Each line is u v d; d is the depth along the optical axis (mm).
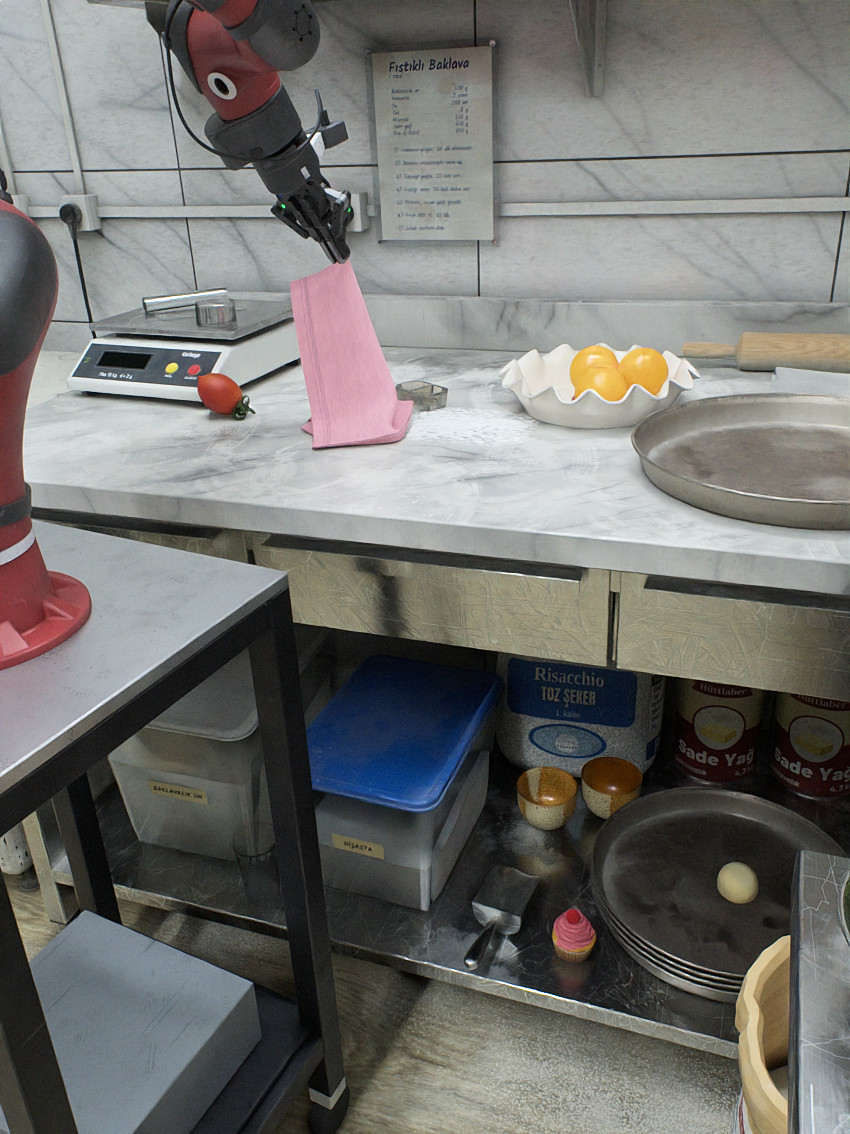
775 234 1591
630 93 1575
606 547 1032
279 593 1024
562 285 1739
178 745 1650
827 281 1595
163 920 1778
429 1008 1581
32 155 1987
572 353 1537
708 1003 1367
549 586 1073
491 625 1157
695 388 1511
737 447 1257
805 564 968
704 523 1049
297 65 1028
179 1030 1187
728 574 999
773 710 1961
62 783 796
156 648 896
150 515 1225
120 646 903
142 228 1973
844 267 1578
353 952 1494
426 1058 1501
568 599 1106
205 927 1756
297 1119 1423
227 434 1408
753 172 1564
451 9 1611
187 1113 1163
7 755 758
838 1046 536
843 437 1273
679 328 1662
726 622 1053
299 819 1142
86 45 1849
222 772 1581
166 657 882
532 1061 1488
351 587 1202
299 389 1611
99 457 1339
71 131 1925
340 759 1513
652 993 1386
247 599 977
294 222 1281
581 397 1308
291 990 1625
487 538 1076
